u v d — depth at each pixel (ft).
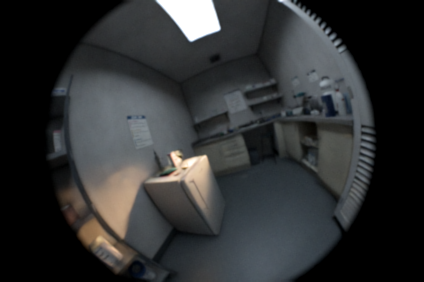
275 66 4.809
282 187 3.495
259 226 2.242
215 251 1.770
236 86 7.294
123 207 1.694
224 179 6.591
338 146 1.150
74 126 0.857
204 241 2.285
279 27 1.834
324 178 1.799
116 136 2.297
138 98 3.521
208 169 3.591
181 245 2.166
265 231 1.932
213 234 2.449
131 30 1.364
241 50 5.471
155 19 1.445
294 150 4.251
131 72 3.107
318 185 2.173
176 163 3.394
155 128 4.256
